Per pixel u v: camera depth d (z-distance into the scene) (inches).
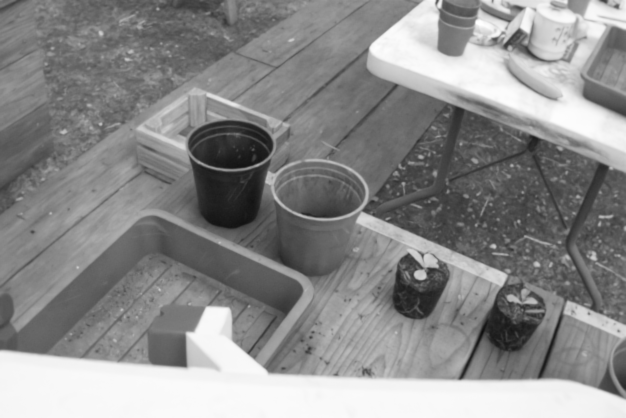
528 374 27.82
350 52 115.28
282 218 29.28
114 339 27.17
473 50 56.26
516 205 87.42
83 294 27.54
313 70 109.07
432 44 56.21
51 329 26.14
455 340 28.99
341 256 31.07
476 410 3.28
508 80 52.79
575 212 87.63
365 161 91.28
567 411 3.23
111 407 3.17
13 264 70.75
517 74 52.76
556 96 50.77
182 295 29.42
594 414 3.16
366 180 88.11
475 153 95.36
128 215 78.68
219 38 114.91
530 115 49.32
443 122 101.22
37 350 25.61
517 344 28.32
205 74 104.96
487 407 3.31
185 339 5.00
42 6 120.60
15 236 73.99
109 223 77.31
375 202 85.21
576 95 52.33
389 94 105.97
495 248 80.64
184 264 30.78
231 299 29.55
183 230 29.82
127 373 3.53
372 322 29.38
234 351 4.64
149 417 3.11
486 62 54.79
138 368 3.65
